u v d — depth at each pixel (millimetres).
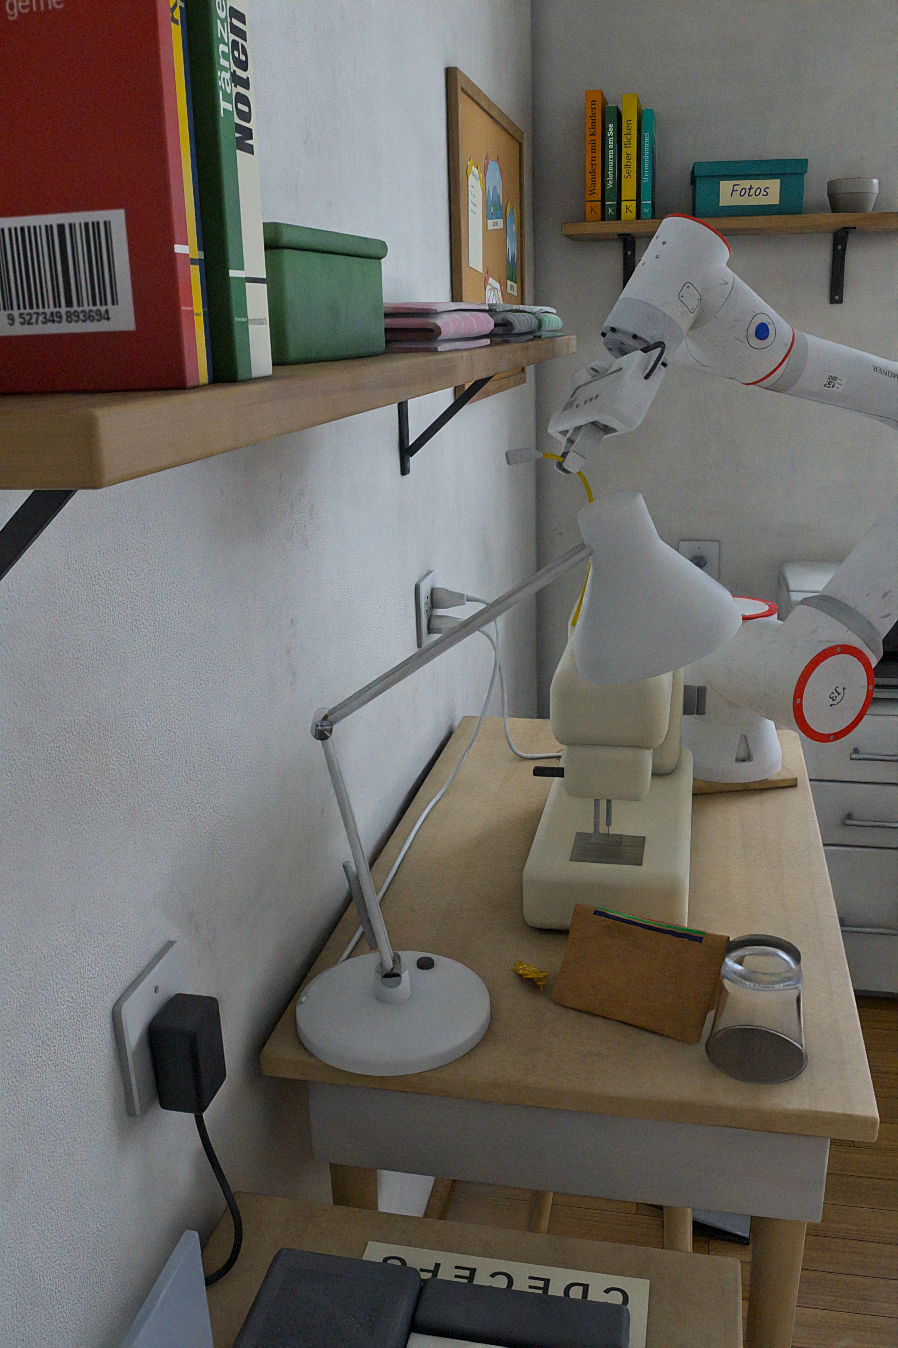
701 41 2196
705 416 2409
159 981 773
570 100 2279
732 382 2377
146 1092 759
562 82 2271
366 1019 951
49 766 646
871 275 2259
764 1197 917
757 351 1193
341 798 914
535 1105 901
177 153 361
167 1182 813
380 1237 848
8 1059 613
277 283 568
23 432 306
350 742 1220
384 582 1329
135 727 746
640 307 1132
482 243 1771
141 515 743
